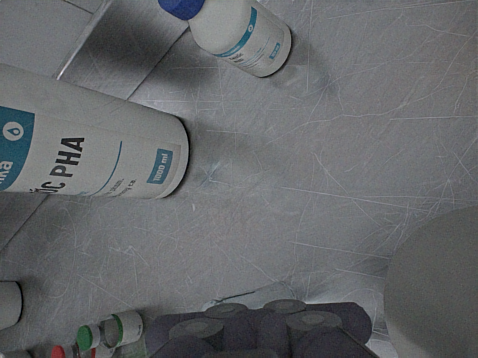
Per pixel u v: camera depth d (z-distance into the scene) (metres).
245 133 0.318
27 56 0.418
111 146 0.287
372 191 0.250
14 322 0.526
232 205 0.319
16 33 0.391
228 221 0.320
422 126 0.235
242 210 0.312
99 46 0.348
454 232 0.202
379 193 0.247
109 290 0.411
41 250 0.510
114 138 0.288
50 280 0.489
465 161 0.219
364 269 0.248
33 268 0.519
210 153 0.340
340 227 0.261
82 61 0.354
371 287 0.245
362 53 0.262
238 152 0.321
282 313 0.156
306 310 0.160
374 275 0.244
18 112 0.234
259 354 0.067
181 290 0.346
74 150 0.265
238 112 0.325
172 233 0.360
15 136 0.234
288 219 0.286
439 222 0.215
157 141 0.322
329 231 0.265
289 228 0.284
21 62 0.421
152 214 0.380
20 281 0.539
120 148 0.293
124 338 0.351
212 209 0.332
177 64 0.378
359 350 0.116
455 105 0.225
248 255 0.305
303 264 0.275
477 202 0.214
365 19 0.263
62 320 0.463
